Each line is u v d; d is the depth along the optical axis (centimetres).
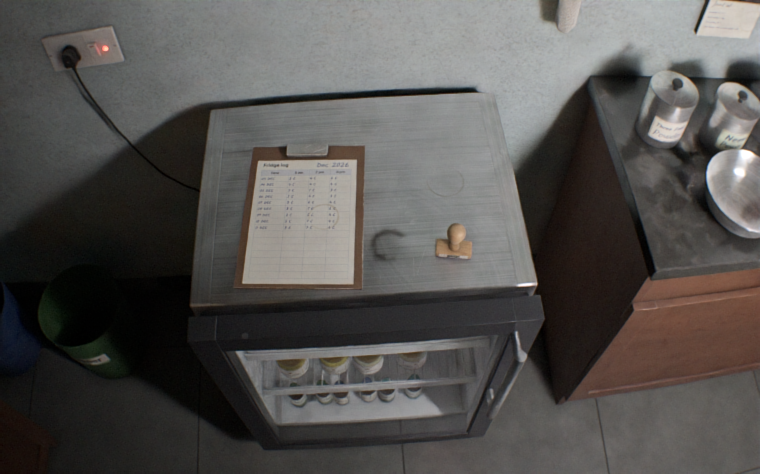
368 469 176.4
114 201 165.2
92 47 119.1
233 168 124.1
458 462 177.2
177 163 154.6
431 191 120.6
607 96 134.6
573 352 168.4
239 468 176.1
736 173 120.5
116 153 149.3
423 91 140.8
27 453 155.4
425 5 120.9
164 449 178.5
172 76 130.7
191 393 188.7
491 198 119.8
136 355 189.0
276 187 120.9
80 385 188.9
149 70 128.5
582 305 160.1
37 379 189.3
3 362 178.4
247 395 128.8
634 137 128.1
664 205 118.7
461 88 140.7
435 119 130.5
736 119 115.4
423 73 136.2
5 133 138.5
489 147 126.5
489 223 116.7
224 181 122.4
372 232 115.8
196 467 175.9
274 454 178.7
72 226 173.2
